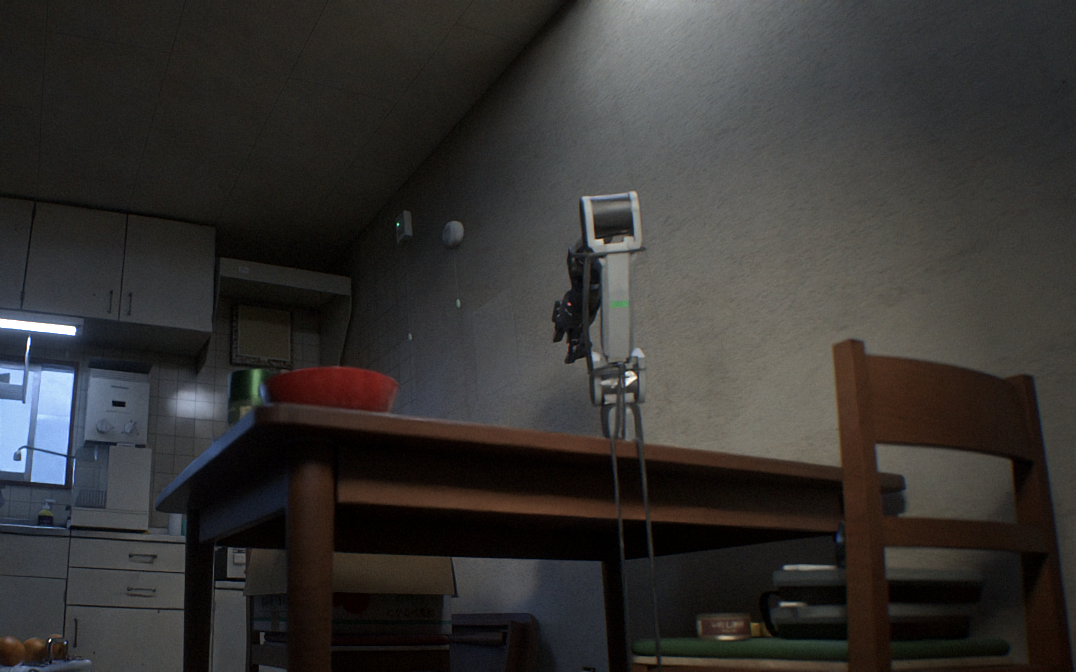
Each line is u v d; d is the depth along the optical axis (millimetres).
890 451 1185
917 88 1164
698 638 1017
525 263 2350
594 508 984
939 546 736
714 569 1541
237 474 1101
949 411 775
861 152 1260
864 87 1256
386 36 2399
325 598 832
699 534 1456
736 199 1545
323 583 834
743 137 1528
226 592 3070
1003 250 1032
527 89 2377
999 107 1043
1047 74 984
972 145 1079
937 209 1128
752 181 1503
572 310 1417
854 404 754
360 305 3672
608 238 1168
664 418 1730
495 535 1625
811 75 1364
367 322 3572
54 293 3376
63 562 2919
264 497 1026
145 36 2433
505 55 2447
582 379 2043
